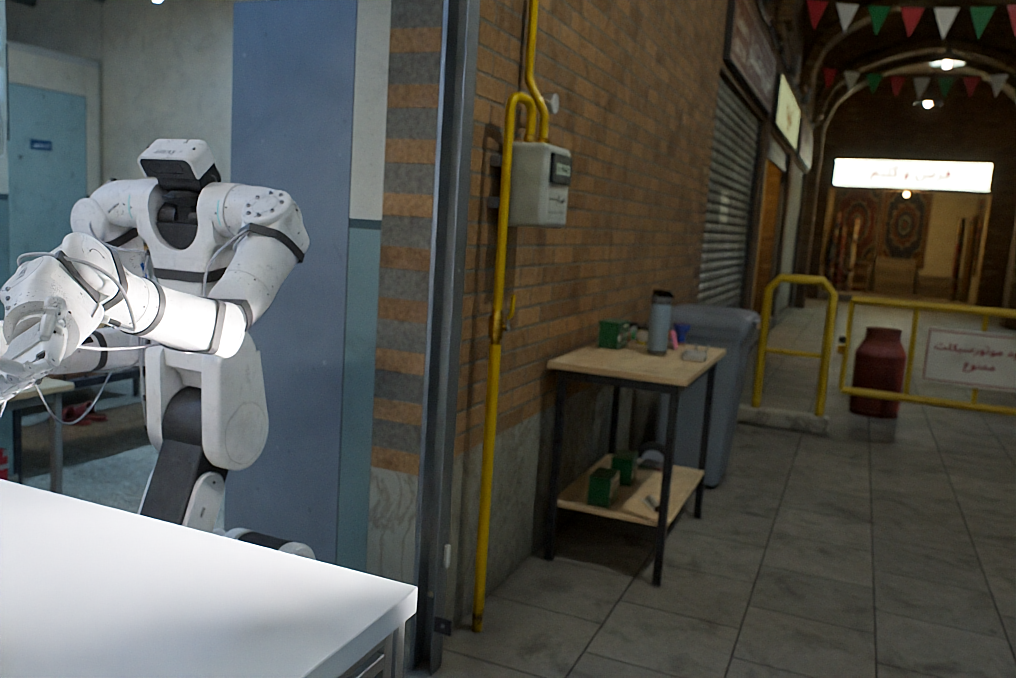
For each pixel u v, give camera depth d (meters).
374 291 2.266
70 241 1.057
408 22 2.142
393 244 2.227
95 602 0.974
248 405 1.736
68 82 7.123
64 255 1.038
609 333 3.428
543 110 2.559
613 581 3.018
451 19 2.117
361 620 0.972
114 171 7.459
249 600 1.003
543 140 2.563
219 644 0.899
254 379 1.744
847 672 2.485
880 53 13.990
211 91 6.937
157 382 1.716
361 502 2.354
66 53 7.544
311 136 2.372
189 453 1.699
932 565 3.365
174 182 1.629
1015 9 6.437
